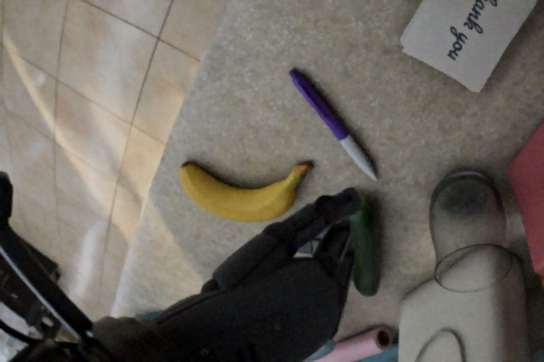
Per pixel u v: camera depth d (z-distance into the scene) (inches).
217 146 14.87
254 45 11.28
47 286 3.67
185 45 50.78
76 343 3.75
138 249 23.54
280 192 14.44
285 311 5.12
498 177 11.91
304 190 15.30
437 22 8.47
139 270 26.06
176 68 54.14
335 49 10.64
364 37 10.07
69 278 149.19
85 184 85.12
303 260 5.77
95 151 74.39
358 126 12.39
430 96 10.73
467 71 9.14
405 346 16.22
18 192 104.04
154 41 51.43
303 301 5.30
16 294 119.18
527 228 9.10
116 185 80.99
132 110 62.84
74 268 135.22
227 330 4.69
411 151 12.44
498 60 8.50
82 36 53.40
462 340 12.55
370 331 22.34
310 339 5.43
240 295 5.06
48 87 64.28
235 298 5.01
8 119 76.53
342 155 13.48
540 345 13.11
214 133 14.42
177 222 19.66
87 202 91.18
